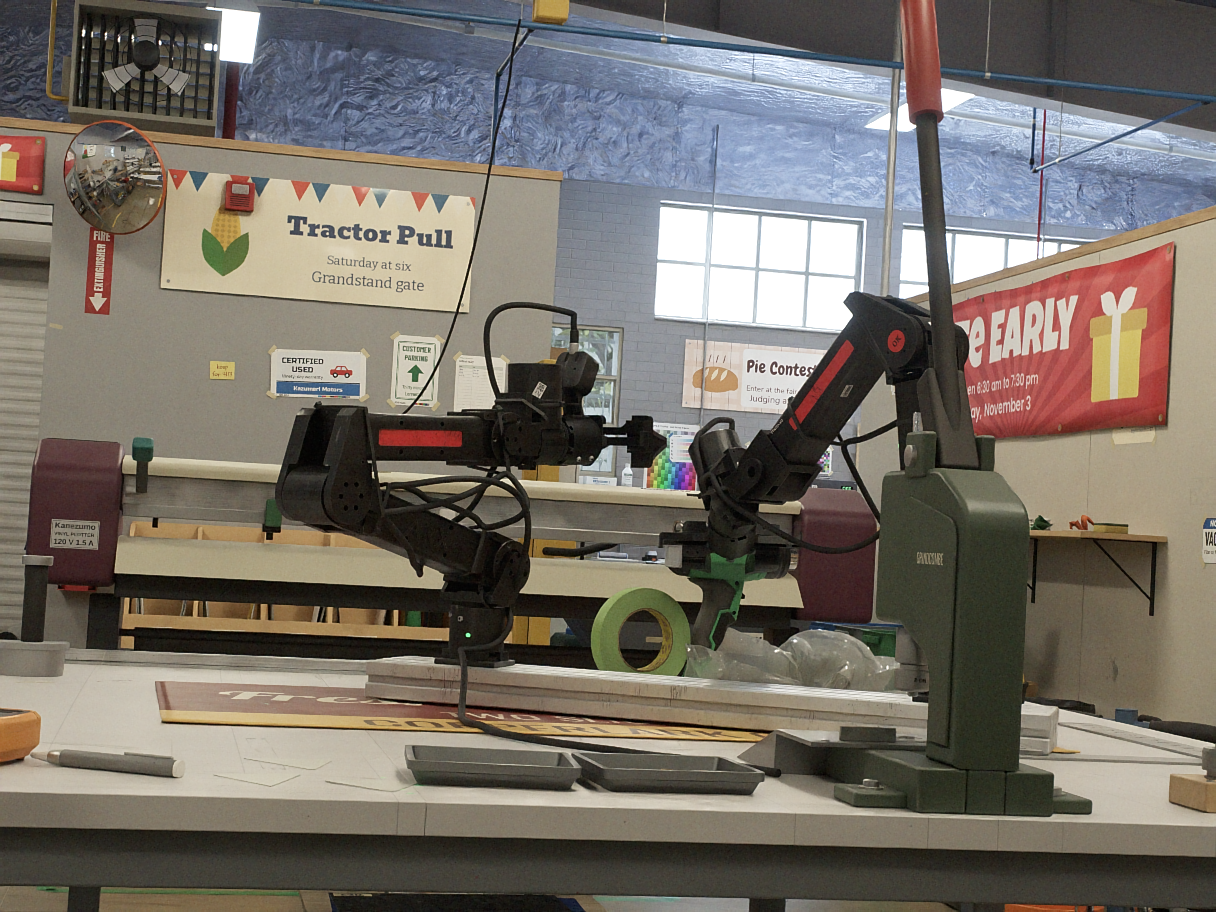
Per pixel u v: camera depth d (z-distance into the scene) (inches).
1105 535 246.46
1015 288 297.64
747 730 79.89
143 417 321.60
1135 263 260.31
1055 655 277.42
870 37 416.04
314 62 549.74
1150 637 250.95
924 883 58.23
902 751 62.02
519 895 156.54
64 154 320.16
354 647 163.74
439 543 81.91
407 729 72.19
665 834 55.39
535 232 335.96
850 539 163.23
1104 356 266.71
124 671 92.14
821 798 59.69
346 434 77.06
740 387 571.51
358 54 552.35
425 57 553.25
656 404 566.67
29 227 514.75
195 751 62.58
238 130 544.88
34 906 203.43
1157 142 552.56
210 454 323.66
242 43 448.52
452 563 82.62
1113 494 263.31
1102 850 58.11
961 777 57.89
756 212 578.25
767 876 57.24
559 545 245.23
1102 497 266.39
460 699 78.76
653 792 58.77
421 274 331.19
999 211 591.06
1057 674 276.42
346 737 69.08
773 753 65.61
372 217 329.74
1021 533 58.50
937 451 61.73
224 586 154.10
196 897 212.66
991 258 594.35
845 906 229.23
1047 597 281.13
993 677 58.18
